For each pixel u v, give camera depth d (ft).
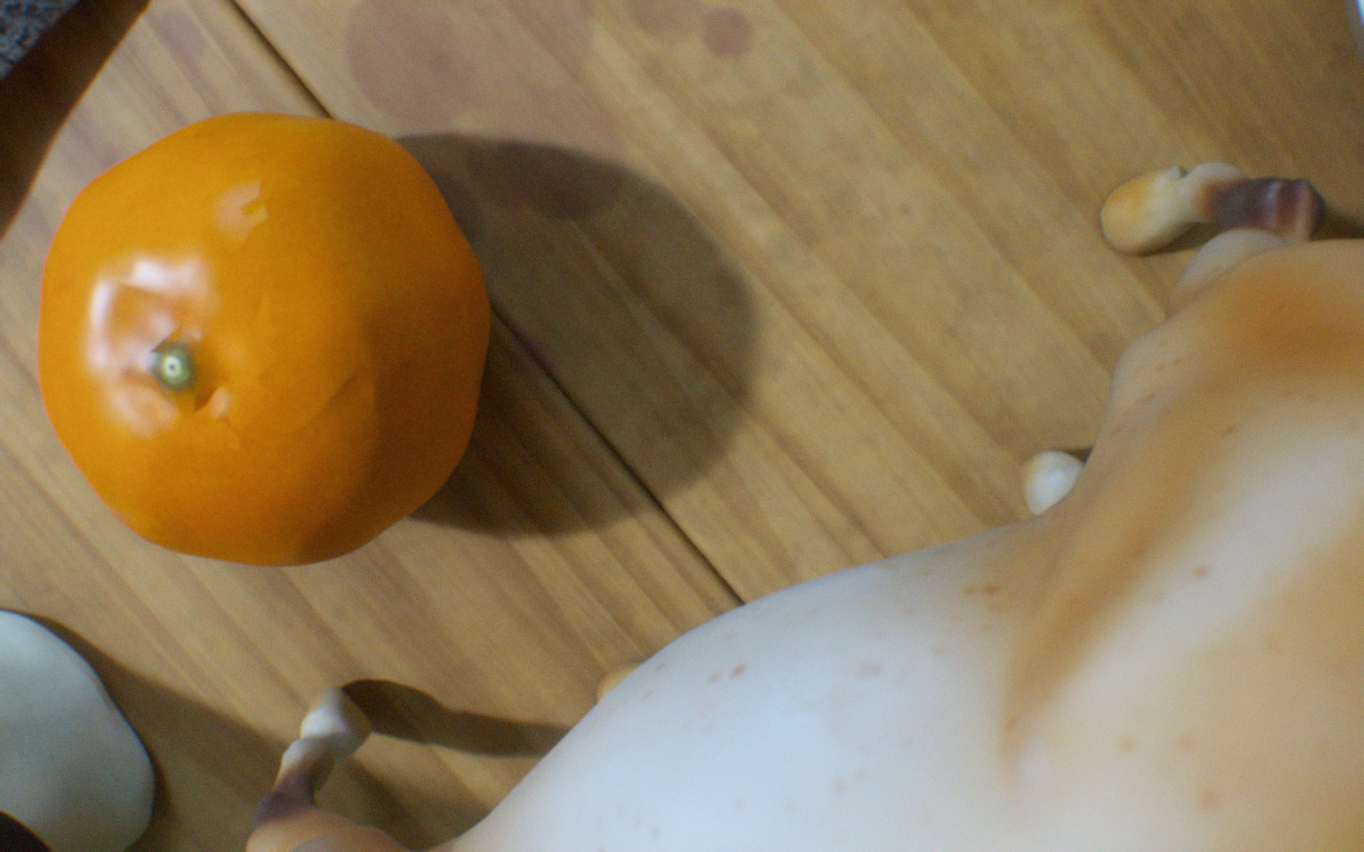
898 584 0.257
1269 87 0.527
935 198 0.550
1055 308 0.559
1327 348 0.226
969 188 0.548
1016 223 0.551
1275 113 0.530
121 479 0.427
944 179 0.547
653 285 0.566
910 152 0.545
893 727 0.219
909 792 0.207
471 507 0.598
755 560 0.597
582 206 0.559
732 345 0.572
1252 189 0.398
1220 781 0.172
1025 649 0.217
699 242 0.560
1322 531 0.183
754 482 0.588
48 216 0.571
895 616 0.244
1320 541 0.182
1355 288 0.239
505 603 0.610
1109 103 0.534
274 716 0.634
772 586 0.600
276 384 0.413
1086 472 0.265
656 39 0.538
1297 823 0.166
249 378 0.411
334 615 0.616
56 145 0.562
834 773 0.218
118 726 0.620
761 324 0.568
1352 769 0.166
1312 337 0.237
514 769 0.634
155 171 0.421
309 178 0.420
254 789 0.646
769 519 0.592
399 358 0.434
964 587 0.245
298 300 0.410
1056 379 0.568
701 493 0.590
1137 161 0.540
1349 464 0.189
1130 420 0.266
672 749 0.247
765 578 0.600
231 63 0.549
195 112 0.555
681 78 0.542
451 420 0.472
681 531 0.602
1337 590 0.176
